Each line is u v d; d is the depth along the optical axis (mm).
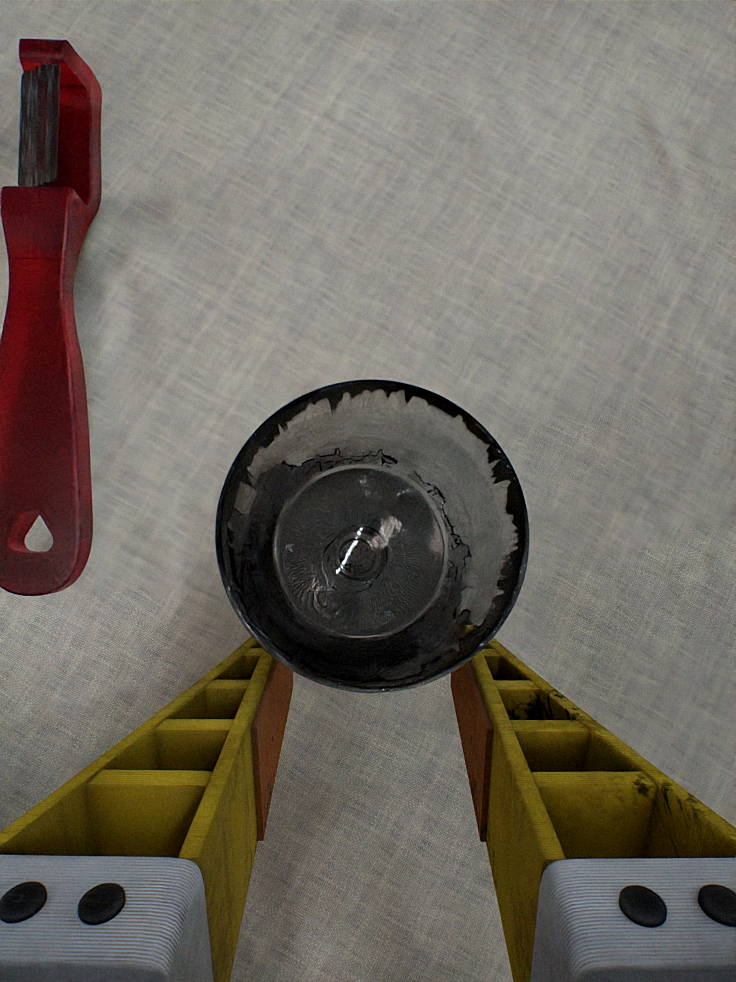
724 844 70
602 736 90
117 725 186
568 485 206
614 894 62
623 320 216
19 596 189
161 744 93
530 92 227
